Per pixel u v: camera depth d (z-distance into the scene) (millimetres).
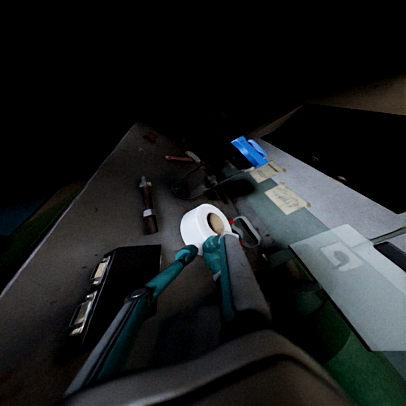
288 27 1476
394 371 116
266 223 614
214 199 538
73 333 97
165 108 849
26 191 659
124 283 132
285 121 1154
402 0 830
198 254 260
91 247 148
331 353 113
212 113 1649
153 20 4507
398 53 910
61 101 1339
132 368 111
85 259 138
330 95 973
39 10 3050
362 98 811
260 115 1285
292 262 155
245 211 672
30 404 77
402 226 412
